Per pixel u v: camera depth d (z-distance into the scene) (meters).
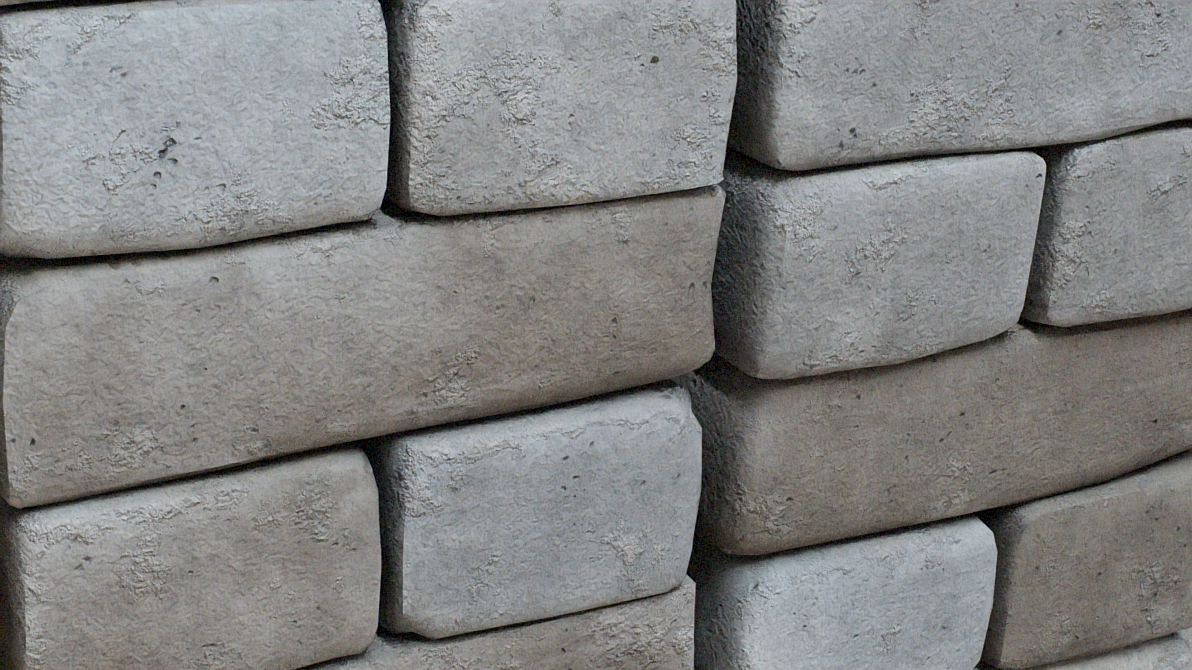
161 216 0.567
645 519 0.681
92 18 0.541
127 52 0.547
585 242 0.638
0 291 0.564
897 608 0.749
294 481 0.614
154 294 0.576
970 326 0.717
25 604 0.585
